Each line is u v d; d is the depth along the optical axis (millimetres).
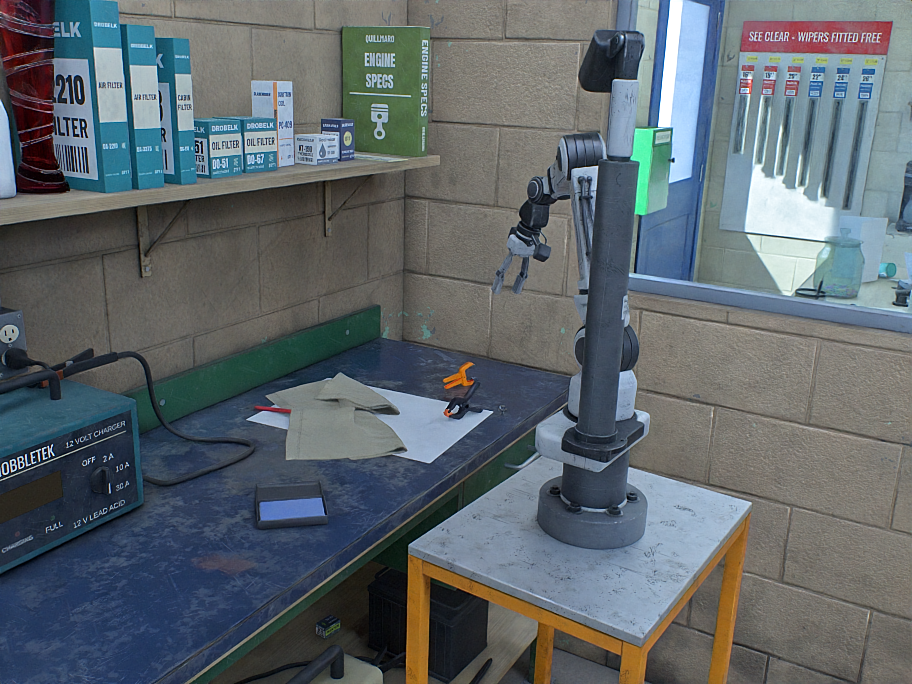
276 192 1951
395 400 1928
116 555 1290
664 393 2151
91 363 1473
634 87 1094
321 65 2006
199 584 1226
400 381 2047
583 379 1213
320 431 1738
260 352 1965
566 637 2473
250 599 1196
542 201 1580
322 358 2167
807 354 1958
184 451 1641
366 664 1706
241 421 1787
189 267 1769
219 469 1573
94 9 1242
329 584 1365
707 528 1398
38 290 1485
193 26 1670
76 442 1285
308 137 1774
